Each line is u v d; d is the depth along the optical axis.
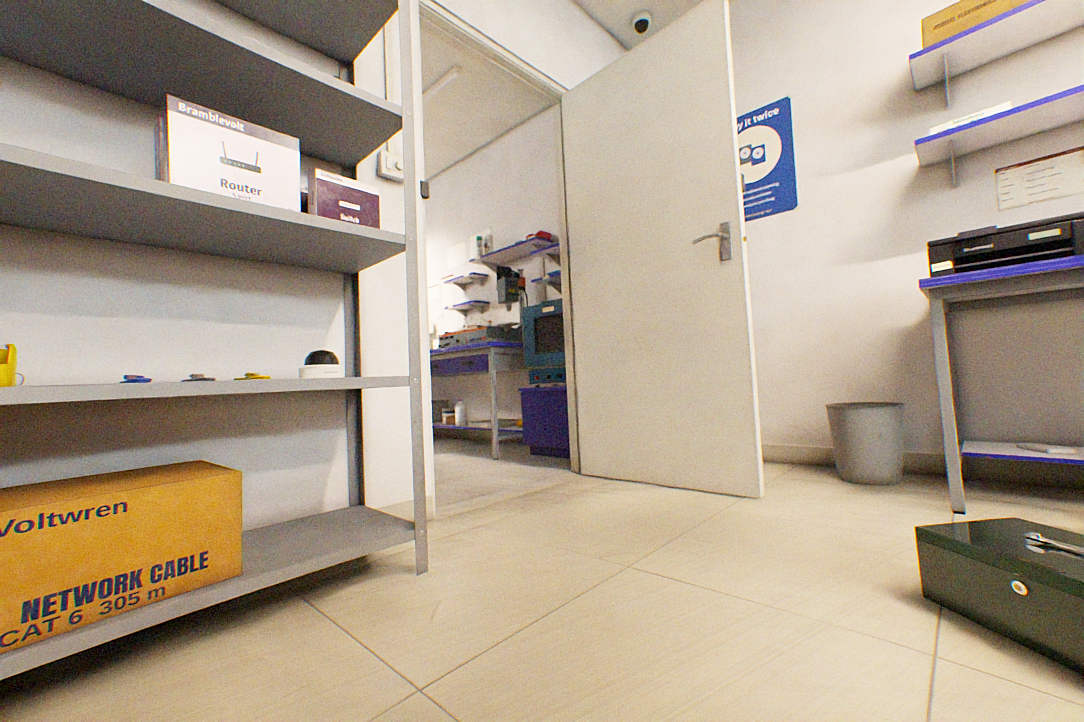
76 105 1.089
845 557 1.168
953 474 1.474
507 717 0.670
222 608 1.063
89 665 0.886
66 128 1.074
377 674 0.784
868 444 1.848
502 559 1.272
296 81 1.099
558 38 2.440
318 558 1.018
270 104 1.181
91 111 1.105
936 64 1.867
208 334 1.226
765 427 2.445
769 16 2.451
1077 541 0.870
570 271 2.467
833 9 2.253
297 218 1.039
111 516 0.809
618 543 1.353
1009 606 0.808
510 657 0.815
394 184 1.665
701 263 1.892
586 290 2.330
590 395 2.307
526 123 3.720
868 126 2.146
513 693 0.720
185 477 0.919
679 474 1.956
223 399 1.239
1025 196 1.809
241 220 1.007
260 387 0.960
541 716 0.668
